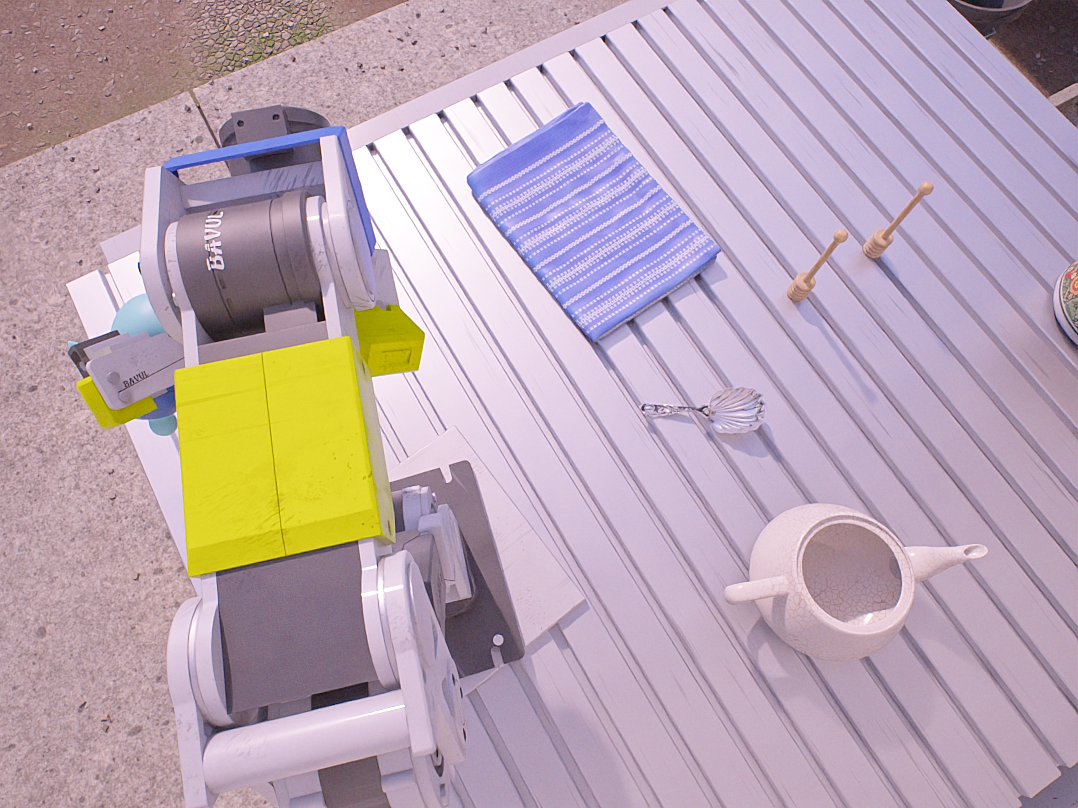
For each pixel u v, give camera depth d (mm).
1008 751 573
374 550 237
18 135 1770
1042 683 590
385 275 363
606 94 793
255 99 1810
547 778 565
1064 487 644
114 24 1888
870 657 597
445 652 296
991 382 677
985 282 712
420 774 258
